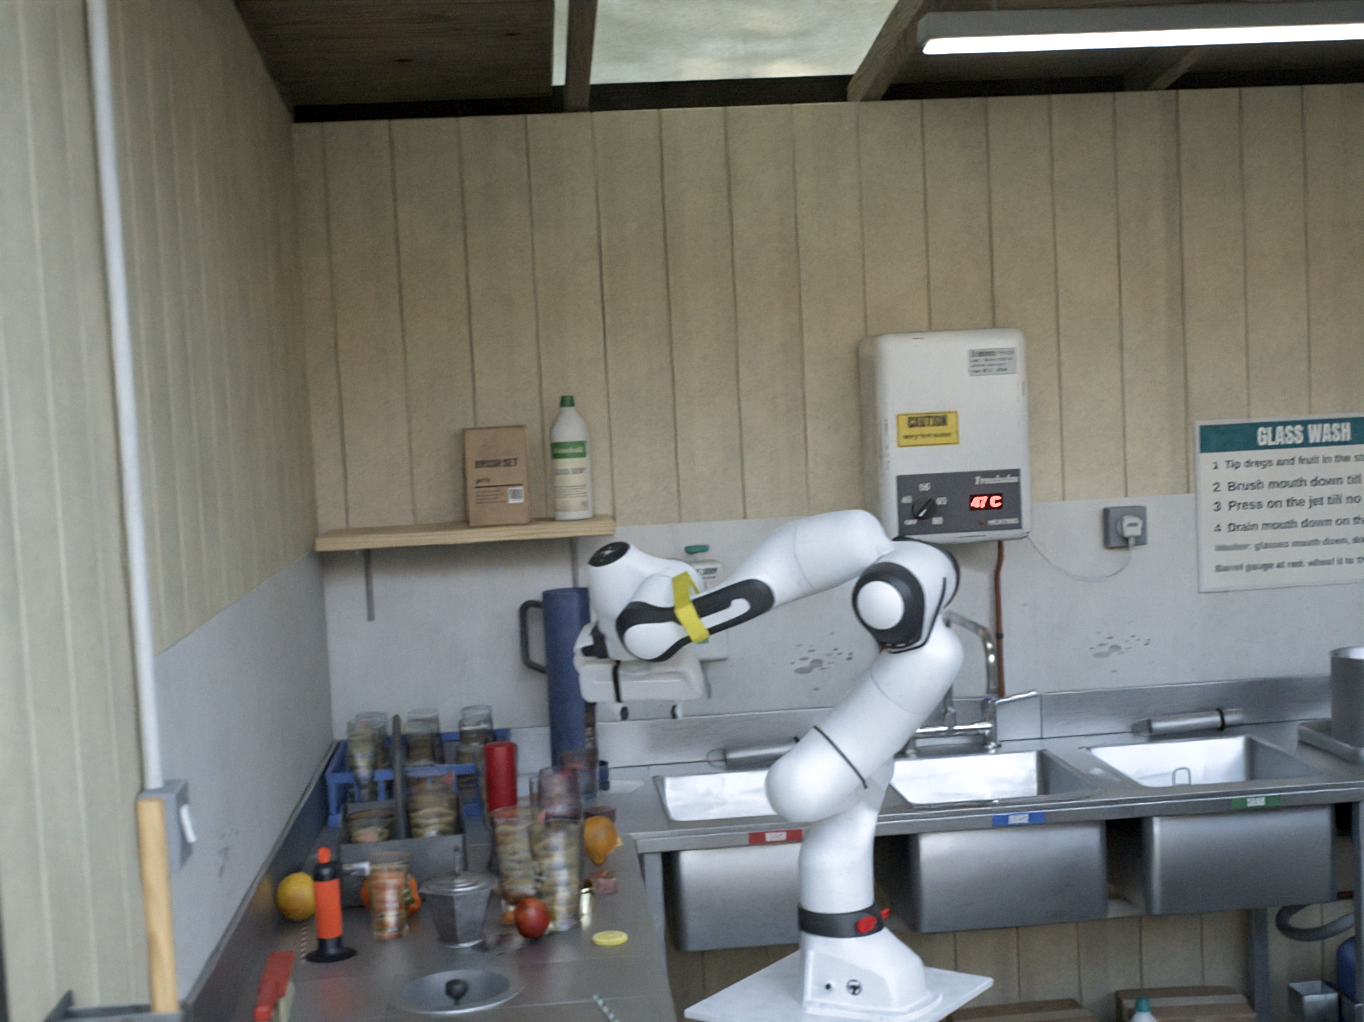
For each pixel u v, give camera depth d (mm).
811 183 3809
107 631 1881
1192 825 3420
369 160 3725
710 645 3758
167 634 2183
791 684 3882
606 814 3341
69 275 1807
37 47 1734
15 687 1541
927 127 3823
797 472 3852
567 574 3821
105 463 1914
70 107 1851
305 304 3735
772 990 2712
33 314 1666
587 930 2680
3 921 1471
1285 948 4029
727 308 3813
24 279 1642
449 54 3589
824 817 2590
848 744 2556
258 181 3180
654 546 3833
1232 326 3913
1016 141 3842
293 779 3166
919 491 3632
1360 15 3078
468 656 3815
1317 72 4072
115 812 1871
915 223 3835
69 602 1735
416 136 3730
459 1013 2344
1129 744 3823
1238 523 3936
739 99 3962
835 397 3848
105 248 1936
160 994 1595
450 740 3789
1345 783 3377
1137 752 3824
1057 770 3692
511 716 3833
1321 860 3448
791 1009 2625
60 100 1811
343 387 3754
